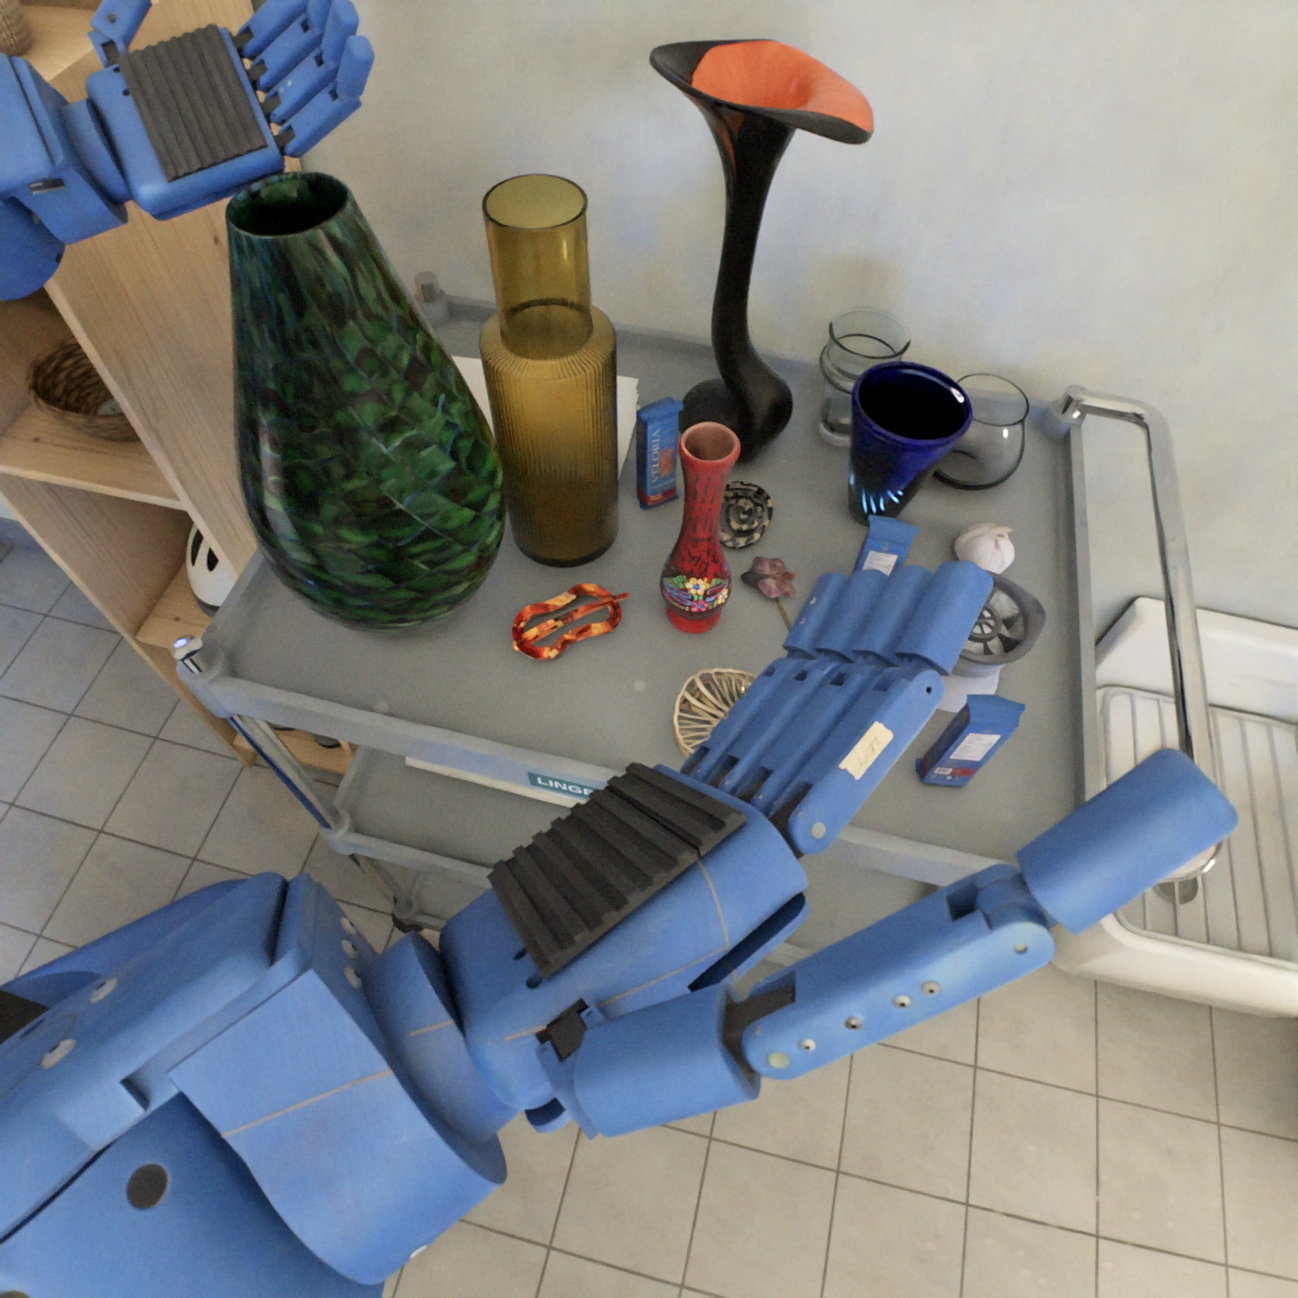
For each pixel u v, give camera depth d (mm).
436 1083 180
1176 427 908
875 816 626
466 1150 181
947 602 209
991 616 635
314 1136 165
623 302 956
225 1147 175
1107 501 1019
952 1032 1354
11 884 1453
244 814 1534
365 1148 166
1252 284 760
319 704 644
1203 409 881
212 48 432
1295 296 757
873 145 748
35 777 1563
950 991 129
